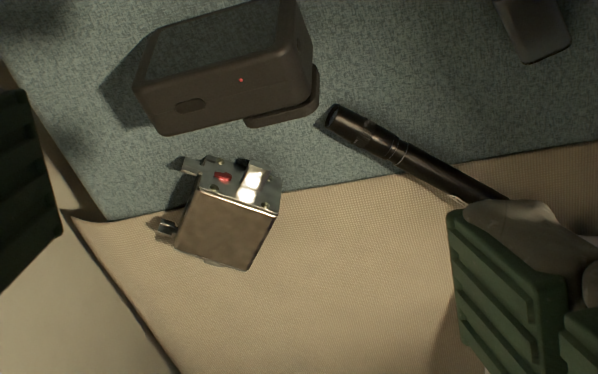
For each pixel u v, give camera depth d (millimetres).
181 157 383
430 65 336
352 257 433
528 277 73
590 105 349
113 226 420
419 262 434
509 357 81
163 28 322
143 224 419
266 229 376
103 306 511
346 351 507
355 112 357
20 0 319
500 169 379
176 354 519
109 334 513
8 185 81
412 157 358
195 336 495
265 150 378
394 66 337
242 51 284
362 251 429
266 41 283
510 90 344
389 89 347
